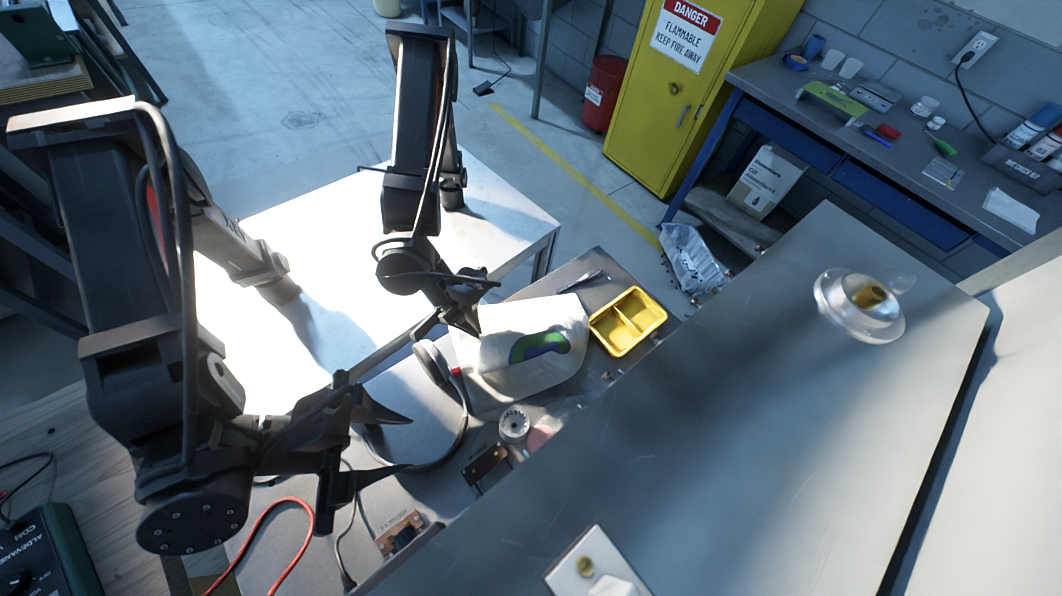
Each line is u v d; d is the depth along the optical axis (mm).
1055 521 187
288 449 336
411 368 619
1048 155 1356
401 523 489
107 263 281
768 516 229
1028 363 291
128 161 311
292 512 486
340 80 2630
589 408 252
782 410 272
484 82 2792
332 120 2365
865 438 269
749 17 1543
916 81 1565
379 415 425
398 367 616
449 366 630
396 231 486
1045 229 1180
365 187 907
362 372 696
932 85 1535
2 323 1393
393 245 454
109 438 500
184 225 216
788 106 1398
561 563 196
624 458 237
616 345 697
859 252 389
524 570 197
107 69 1086
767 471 245
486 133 2524
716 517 225
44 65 907
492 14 3217
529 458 228
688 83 1875
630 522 217
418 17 3379
